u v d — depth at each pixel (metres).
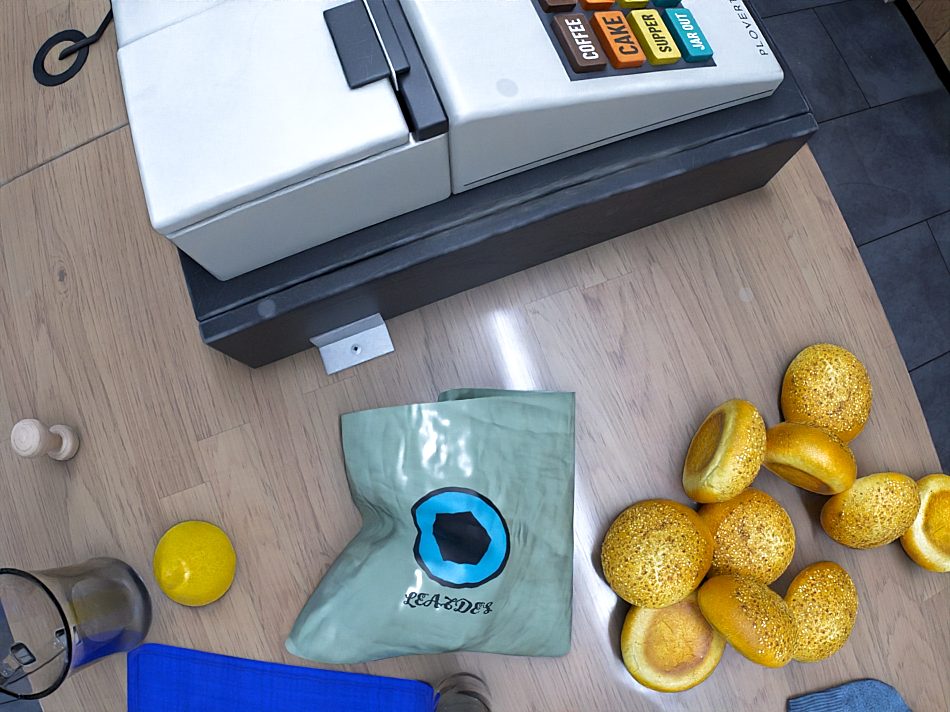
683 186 0.458
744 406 0.448
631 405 0.509
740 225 0.533
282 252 0.403
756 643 0.397
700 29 0.386
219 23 0.332
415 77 0.329
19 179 0.534
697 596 0.457
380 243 0.417
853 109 1.555
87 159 0.537
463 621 0.430
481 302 0.520
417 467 0.435
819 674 0.477
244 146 0.321
